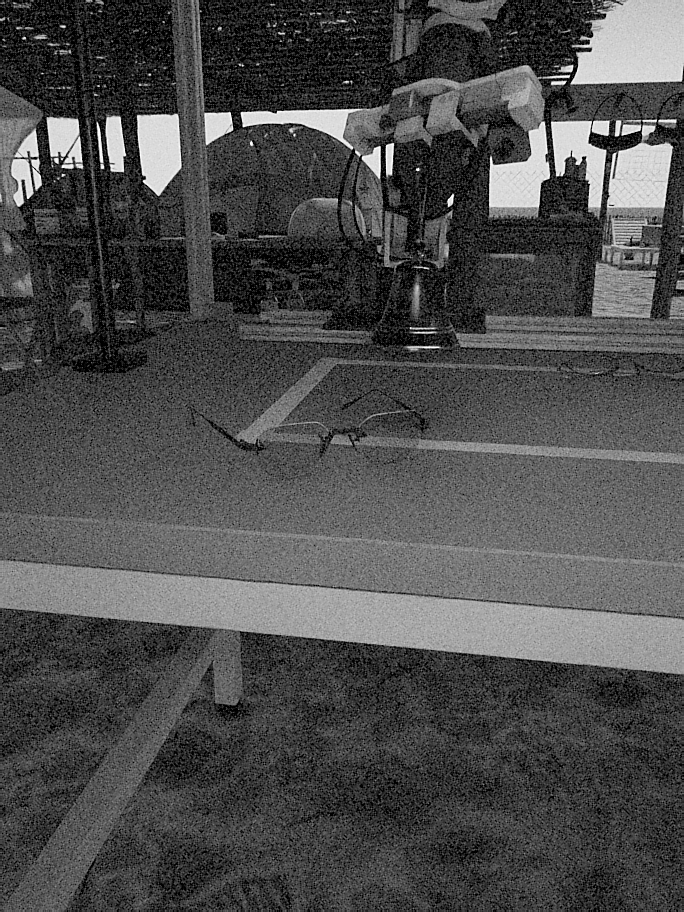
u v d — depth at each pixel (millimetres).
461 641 421
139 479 490
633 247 11163
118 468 511
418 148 598
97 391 722
